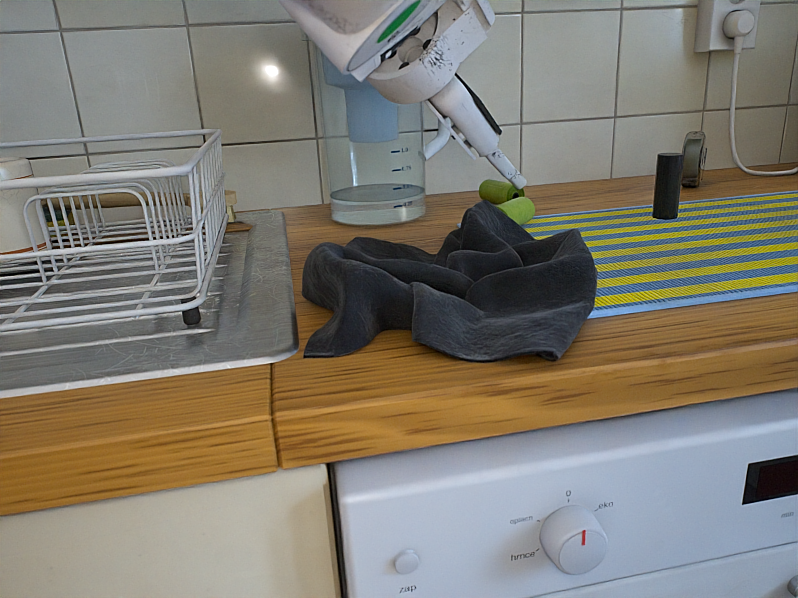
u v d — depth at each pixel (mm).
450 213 810
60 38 786
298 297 532
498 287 471
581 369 383
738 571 471
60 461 332
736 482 436
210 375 400
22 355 455
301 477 393
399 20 312
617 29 922
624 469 411
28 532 368
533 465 399
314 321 479
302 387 378
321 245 482
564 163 972
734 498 440
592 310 463
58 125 816
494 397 373
